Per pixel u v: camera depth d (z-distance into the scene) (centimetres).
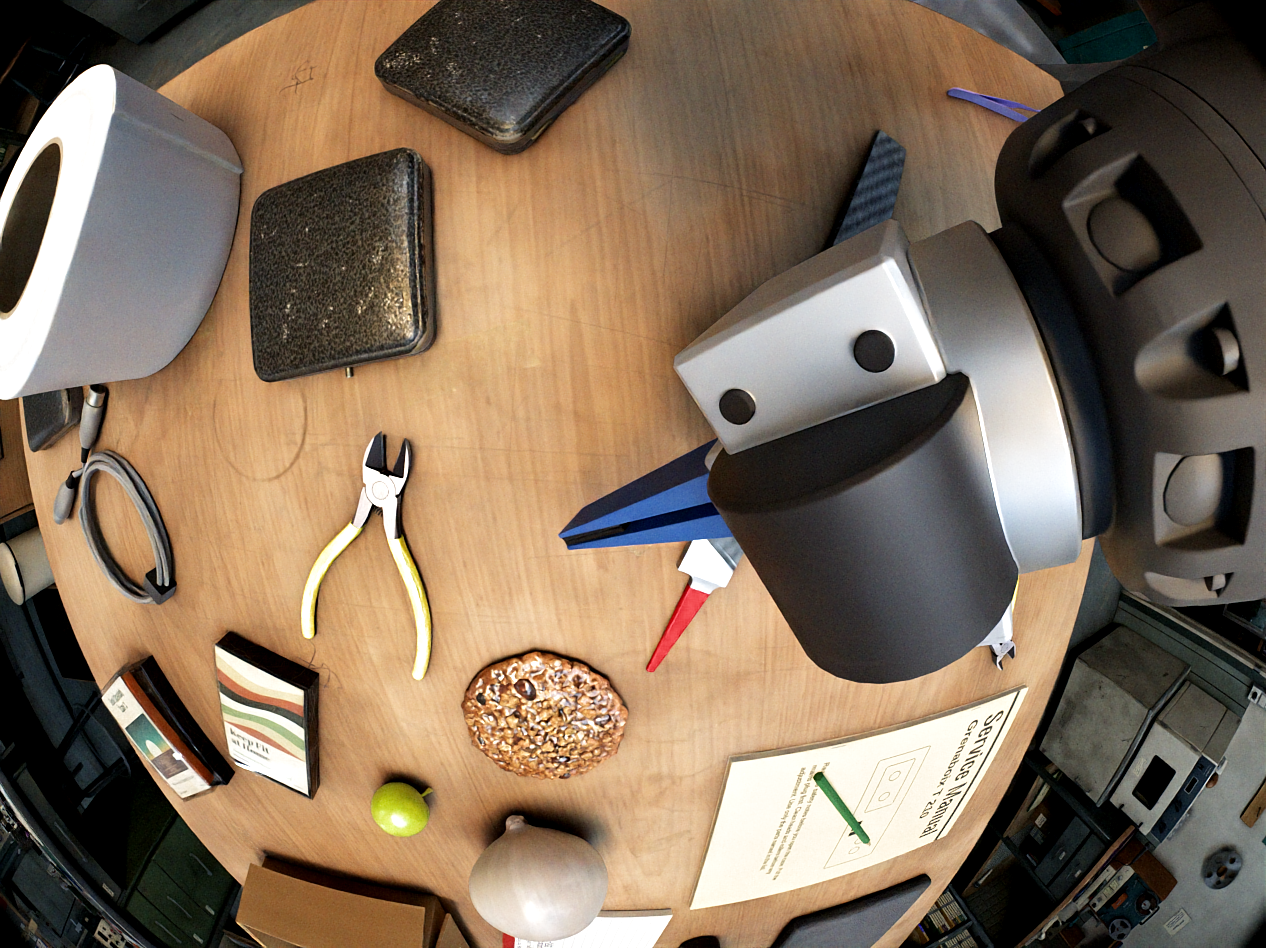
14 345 5.7
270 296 15.3
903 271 5.6
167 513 18.3
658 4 15.6
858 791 29.3
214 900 83.5
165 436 17.3
